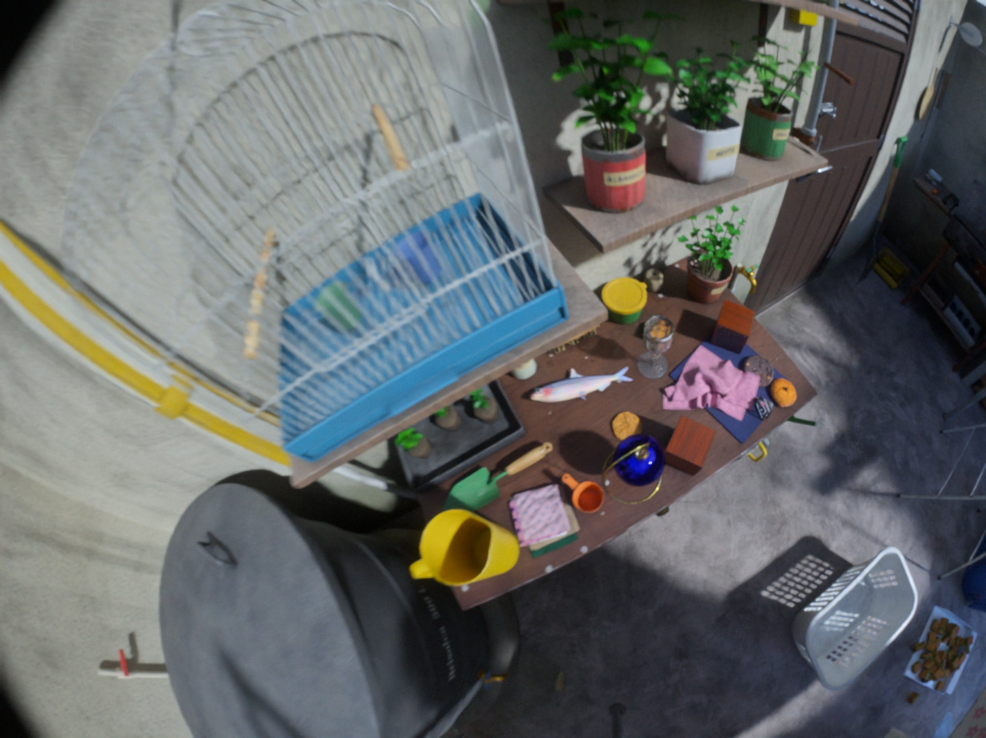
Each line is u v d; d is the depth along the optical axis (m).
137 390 0.291
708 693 1.013
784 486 1.338
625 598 1.284
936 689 0.539
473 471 0.813
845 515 1.198
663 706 1.028
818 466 1.332
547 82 0.439
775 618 1.095
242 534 0.545
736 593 1.191
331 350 0.512
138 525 0.634
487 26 0.157
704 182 0.540
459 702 0.784
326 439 0.418
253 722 0.320
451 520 0.603
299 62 0.255
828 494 1.265
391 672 0.526
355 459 1.037
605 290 0.883
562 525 0.706
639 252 0.889
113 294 0.280
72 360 0.258
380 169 0.447
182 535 0.572
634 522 0.699
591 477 0.759
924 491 1.094
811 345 1.595
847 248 1.651
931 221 1.322
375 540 1.018
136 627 0.414
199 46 0.148
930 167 1.104
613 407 0.821
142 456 0.519
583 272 0.860
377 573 0.751
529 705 1.124
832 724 0.741
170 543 0.587
